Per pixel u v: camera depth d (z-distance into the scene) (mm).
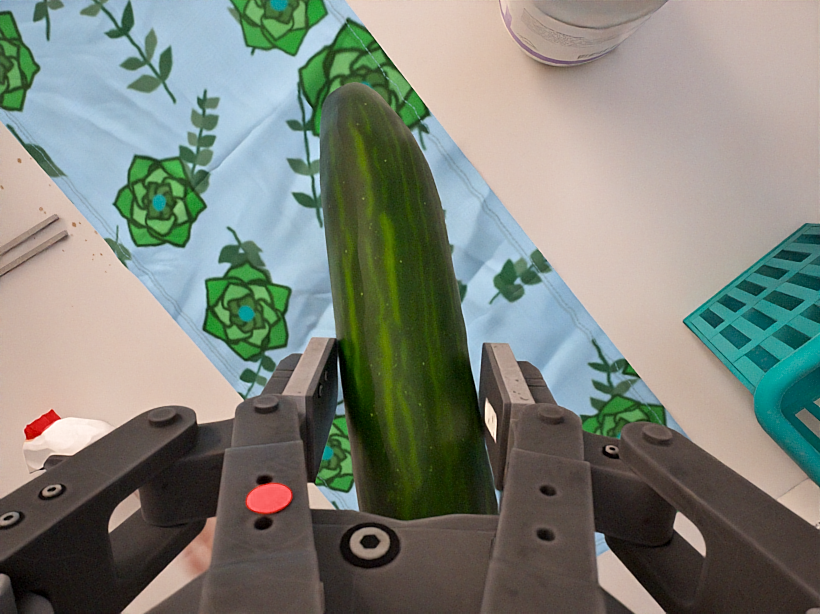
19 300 370
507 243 309
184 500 99
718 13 268
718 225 291
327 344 139
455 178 306
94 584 81
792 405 302
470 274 317
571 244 305
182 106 320
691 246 295
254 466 78
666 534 97
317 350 135
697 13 270
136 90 322
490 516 79
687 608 84
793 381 193
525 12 221
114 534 97
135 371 369
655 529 96
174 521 99
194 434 99
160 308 355
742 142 280
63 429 357
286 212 325
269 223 328
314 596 54
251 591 54
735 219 289
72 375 378
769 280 265
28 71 330
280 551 63
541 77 288
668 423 319
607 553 345
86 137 334
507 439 114
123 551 94
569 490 75
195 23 308
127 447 91
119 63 320
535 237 307
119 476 83
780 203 284
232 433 96
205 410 367
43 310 369
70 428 357
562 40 227
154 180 334
